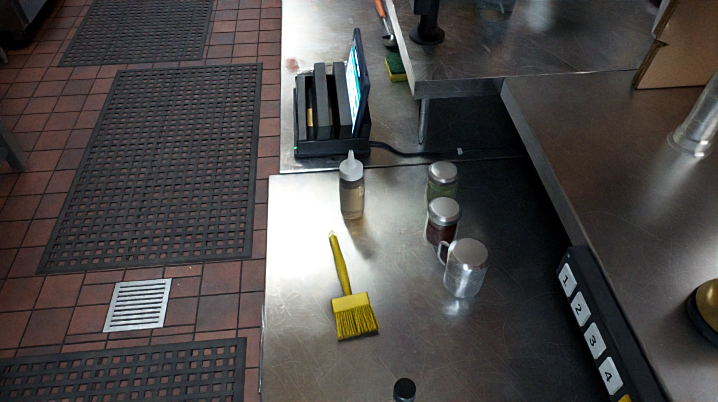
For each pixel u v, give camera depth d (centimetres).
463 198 108.8
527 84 98.6
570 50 107.1
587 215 75.6
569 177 81.1
